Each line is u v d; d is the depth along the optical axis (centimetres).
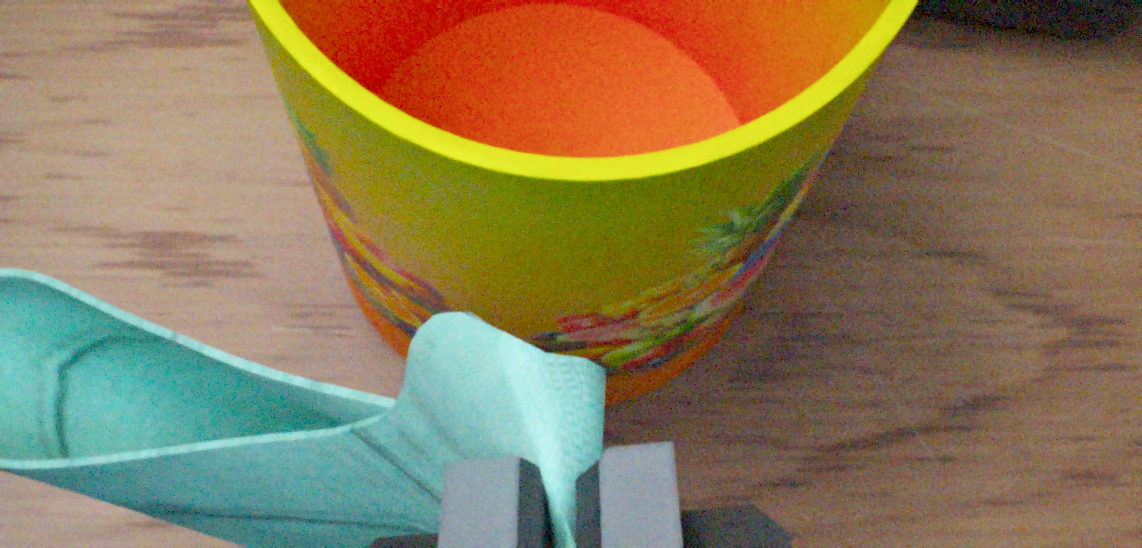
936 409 41.7
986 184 42.8
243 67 42.8
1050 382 41.9
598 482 18.8
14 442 33.4
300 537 31.5
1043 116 43.1
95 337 33.9
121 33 42.9
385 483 26.4
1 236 41.9
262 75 42.8
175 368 34.6
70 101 42.5
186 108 42.6
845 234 42.4
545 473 18.8
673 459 19.0
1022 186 42.8
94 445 34.5
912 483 41.4
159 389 35.1
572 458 18.9
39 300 33.1
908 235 42.5
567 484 18.8
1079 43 43.5
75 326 33.7
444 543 18.1
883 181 42.7
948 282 42.3
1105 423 41.8
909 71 43.2
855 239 42.4
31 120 42.4
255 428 36.1
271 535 31.9
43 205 42.0
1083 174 42.9
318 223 42.1
